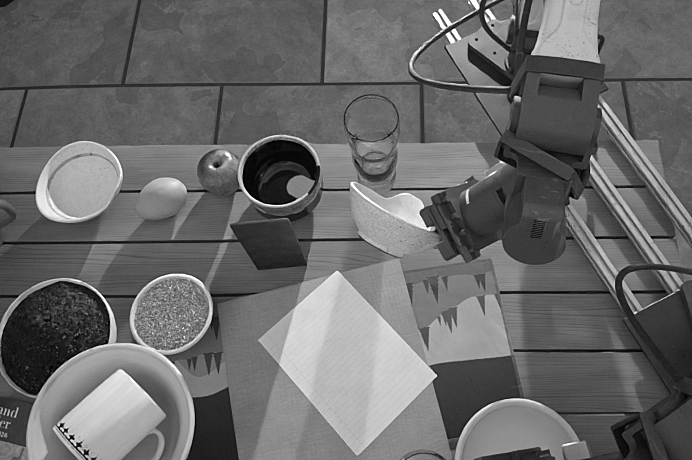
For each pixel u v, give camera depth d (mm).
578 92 581
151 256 962
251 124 1897
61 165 986
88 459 699
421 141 1873
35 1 2098
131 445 737
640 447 512
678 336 878
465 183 712
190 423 731
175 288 900
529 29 887
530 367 890
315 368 886
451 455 840
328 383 878
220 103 1932
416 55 831
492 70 1055
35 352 794
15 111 1926
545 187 580
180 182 965
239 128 1892
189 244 968
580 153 591
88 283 946
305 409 865
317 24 2041
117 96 1942
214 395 878
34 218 988
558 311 921
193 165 1021
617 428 537
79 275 951
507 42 979
